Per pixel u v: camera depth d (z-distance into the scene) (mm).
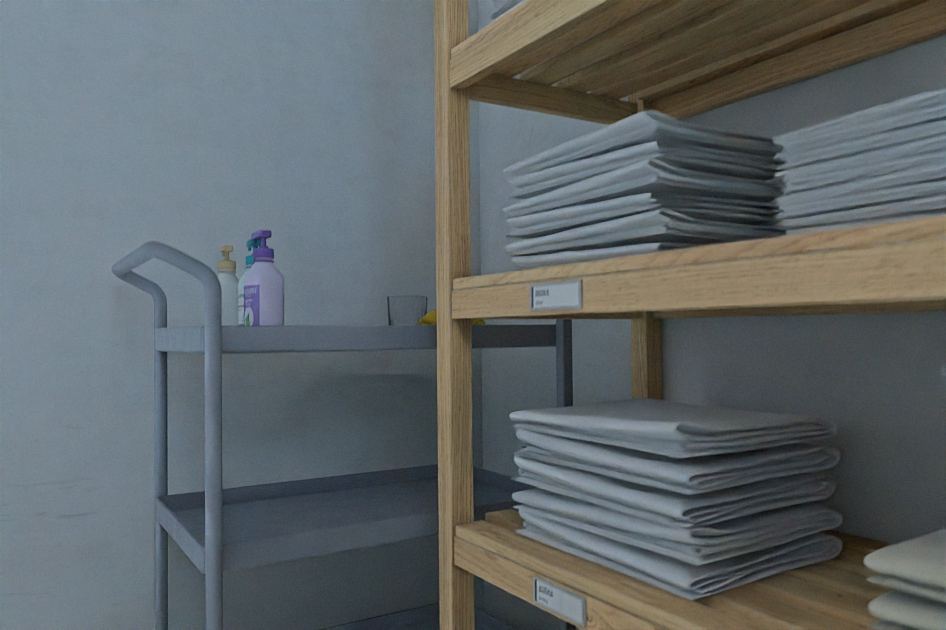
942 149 611
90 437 1478
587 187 975
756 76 1209
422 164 1881
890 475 1056
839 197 669
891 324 1055
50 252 1449
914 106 617
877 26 1042
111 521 1494
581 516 976
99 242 1494
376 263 1809
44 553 1433
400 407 1835
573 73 1249
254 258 1230
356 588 1764
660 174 885
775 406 1213
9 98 1419
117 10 1520
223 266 1421
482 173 1959
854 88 1101
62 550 1449
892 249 591
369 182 1804
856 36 1067
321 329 1194
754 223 1017
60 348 1454
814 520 951
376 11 1824
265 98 1676
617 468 944
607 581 895
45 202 1446
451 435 1170
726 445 874
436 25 1208
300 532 1170
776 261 680
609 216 945
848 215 667
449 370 1172
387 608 1805
